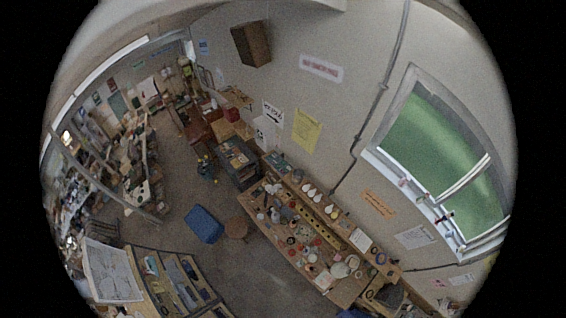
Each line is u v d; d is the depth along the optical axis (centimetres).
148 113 430.5
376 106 50.7
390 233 76.3
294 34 58.0
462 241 24.8
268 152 142.7
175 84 452.9
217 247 193.6
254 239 206.8
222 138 217.2
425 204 49.5
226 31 96.8
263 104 124.6
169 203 231.9
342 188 100.6
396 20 20.8
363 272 103.4
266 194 141.8
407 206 57.3
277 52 75.3
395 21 21.4
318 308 133.2
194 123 266.2
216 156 301.0
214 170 285.5
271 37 69.9
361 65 45.0
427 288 44.4
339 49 47.5
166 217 213.2
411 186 56.0
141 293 41.4
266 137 131.7
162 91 426.7
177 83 456.9
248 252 193.0
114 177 223.3
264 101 120.5
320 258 118.5
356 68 47.7
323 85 67.1
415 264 59.2
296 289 156.8
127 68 243.9
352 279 100.5
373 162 67.2
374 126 56.8
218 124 232.2
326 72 60.5
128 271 48.3
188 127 300.4
